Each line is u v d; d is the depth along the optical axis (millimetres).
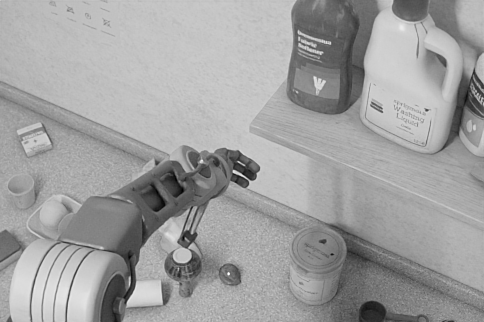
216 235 1833
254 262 1791
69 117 1997
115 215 892
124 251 877
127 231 881
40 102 2022
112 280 820
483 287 1701
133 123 1915
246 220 1860
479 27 1281
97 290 795
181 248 1650
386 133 1344
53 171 1937
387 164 1320
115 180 1924
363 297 1742
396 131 1327
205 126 1793
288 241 1827
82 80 1899
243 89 1654
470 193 1287
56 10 1768
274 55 1547
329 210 1780
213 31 1582
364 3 1362
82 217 888
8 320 1564
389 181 1298
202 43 1620
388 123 1326
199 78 1696
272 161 1763
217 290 1745
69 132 2016
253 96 1653
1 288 1732
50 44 1865
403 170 1313
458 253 1669
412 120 1292
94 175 1932
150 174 1007
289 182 1783
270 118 1376
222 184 1167
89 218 887
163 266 1779
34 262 811
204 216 1865
